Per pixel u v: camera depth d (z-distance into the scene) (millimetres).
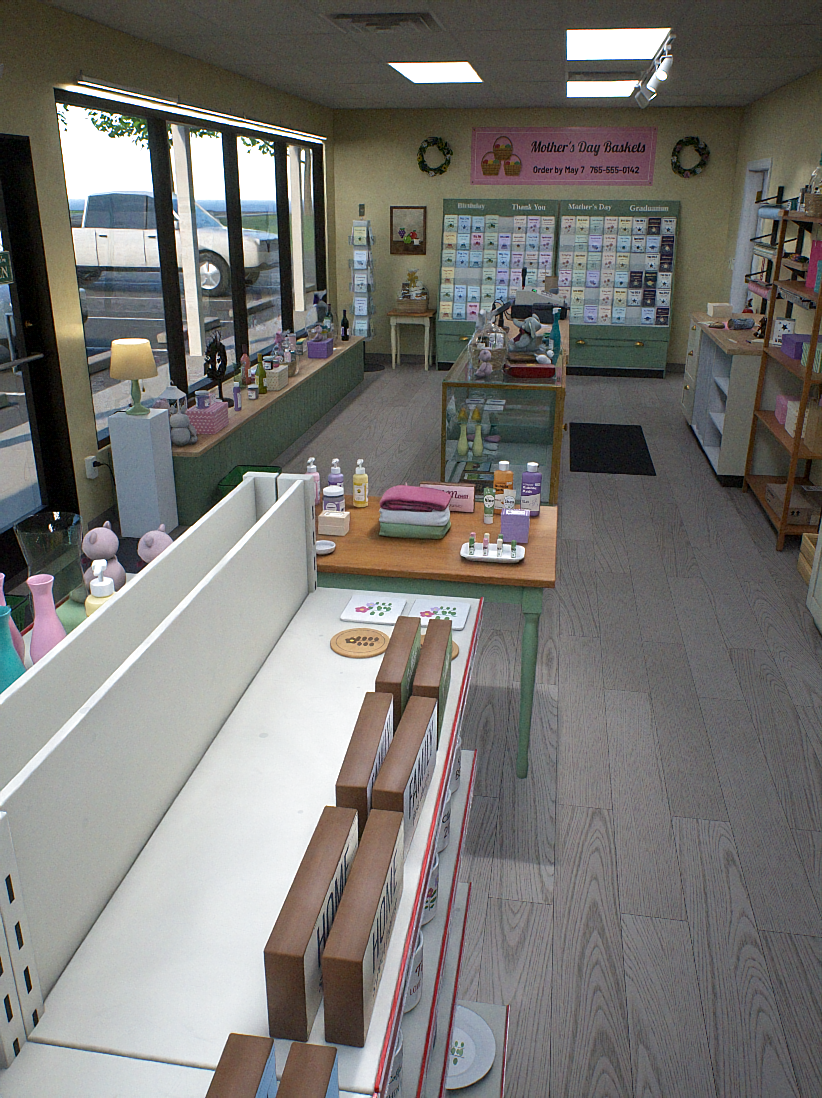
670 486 6094
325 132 9388
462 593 2822
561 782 3014
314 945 791
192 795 1115
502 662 3785
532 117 9340
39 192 4381
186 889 965
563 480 6205
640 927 2419
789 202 6062
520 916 2453
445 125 9498
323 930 822
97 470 5048
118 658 1141
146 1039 793
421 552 2907
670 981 2253
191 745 1157
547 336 6101
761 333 6188
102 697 911
